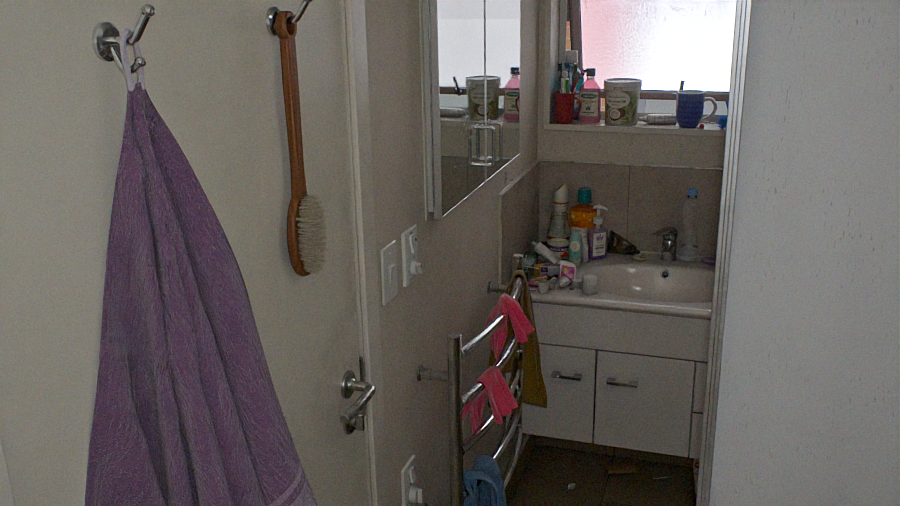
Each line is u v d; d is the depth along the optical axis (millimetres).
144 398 1016
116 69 946
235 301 1028
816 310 1276
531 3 2710
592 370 2613
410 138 1802
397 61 1700
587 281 2561
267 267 1291
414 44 1780
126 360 976
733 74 1188
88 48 903
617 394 2610
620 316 2532
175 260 963
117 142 957
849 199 1215
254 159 1232
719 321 1299
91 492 955
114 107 948
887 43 1144
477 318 2407
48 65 853
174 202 999
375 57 1597
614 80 2876
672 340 2504
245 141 1206
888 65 1152
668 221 2879
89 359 942
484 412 2564
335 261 1514
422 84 1835
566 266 2702
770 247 1276
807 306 1279
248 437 1065
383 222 1698
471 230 2282
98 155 930
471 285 2323
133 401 984
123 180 927
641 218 2905
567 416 2686
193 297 989
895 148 1183
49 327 882
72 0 876
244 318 1038
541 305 2602
